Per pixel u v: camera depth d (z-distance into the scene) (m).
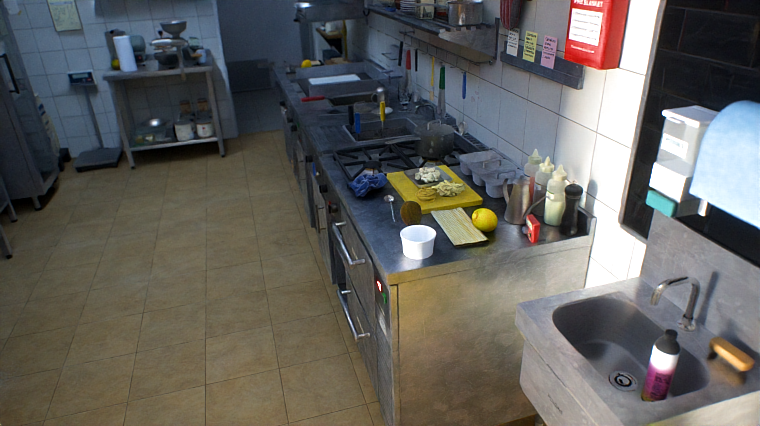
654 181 1.268
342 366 2.463
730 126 0.986
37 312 2.922
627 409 1.081
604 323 1.447
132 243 3.585
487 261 1.607
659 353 1.185
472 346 1.751
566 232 1.677
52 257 3.456
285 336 2.668
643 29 1.351
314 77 3.855
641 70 1.380
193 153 5.143
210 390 2.357
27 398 2.350
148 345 2.643
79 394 2.361
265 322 2.774
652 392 1.232
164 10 4.835
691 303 1.262
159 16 4.845
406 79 2.920
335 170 2.315
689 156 1.251
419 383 1.758
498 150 2.214
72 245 3.590
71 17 4.628
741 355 1.158
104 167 4.896
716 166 1.015
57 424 2.212
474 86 2.347
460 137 2.450
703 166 1.044
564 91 1.717
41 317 2.880
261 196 4.189
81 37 4.743
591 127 1.615
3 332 2.774
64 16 4.610
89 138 5.134
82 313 2.900
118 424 2.202
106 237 3.675
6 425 2.216
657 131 1.368
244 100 6.883
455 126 2.605
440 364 1.746
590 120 1.614
